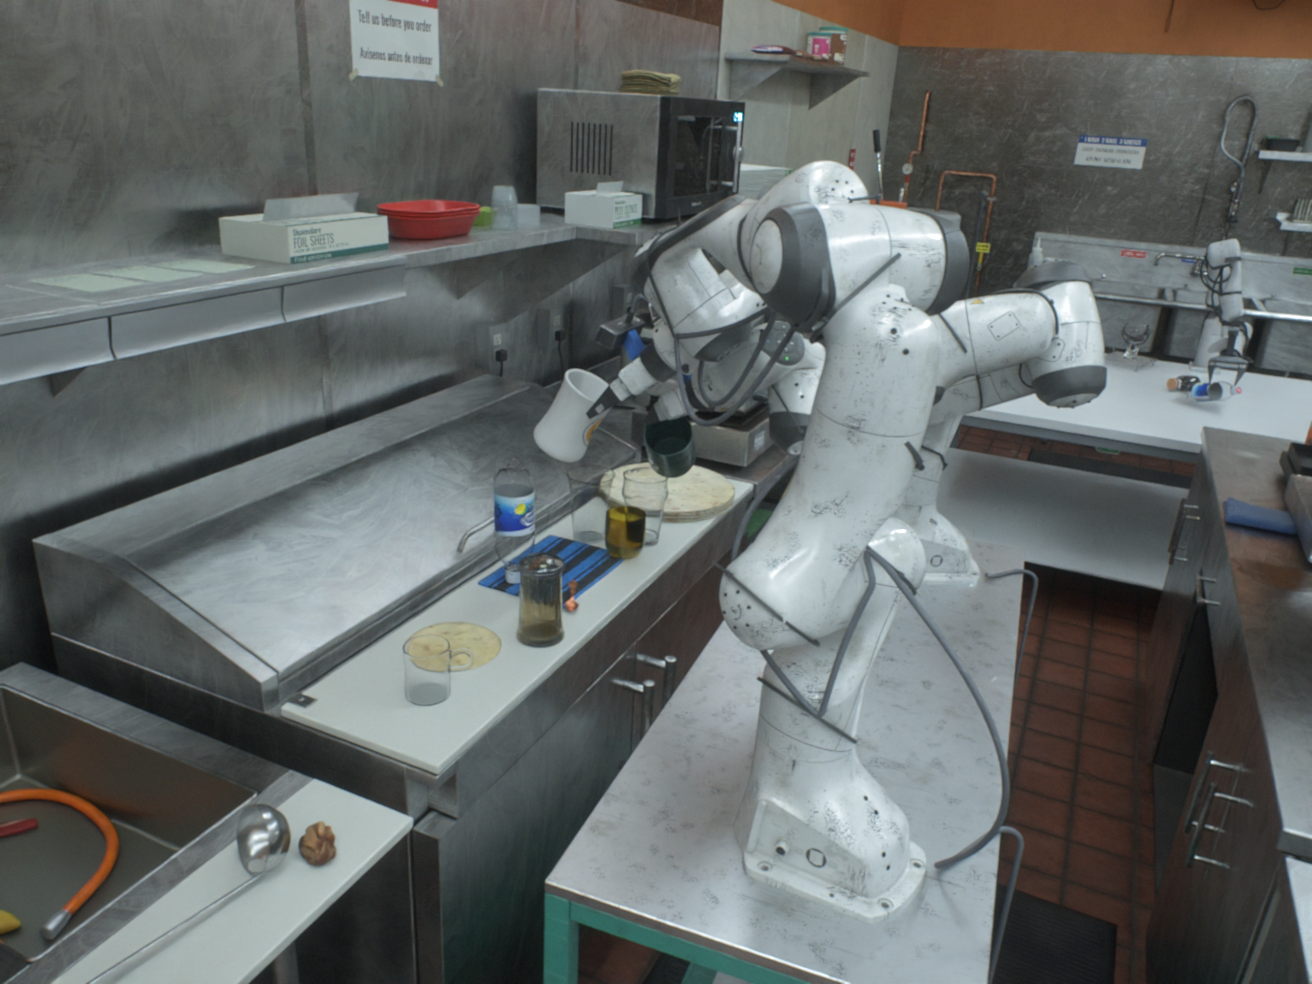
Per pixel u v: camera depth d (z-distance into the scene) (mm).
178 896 1104
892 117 6094
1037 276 1433
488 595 1714
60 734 1434
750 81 3679
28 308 1220
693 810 1185
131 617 1448
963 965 990
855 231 899
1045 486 4410
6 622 1535
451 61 2229
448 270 2373
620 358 3078
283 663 1412
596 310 3104
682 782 1233
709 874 1088
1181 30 5341
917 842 1155
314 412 2057
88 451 1604
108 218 1554
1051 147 5779
